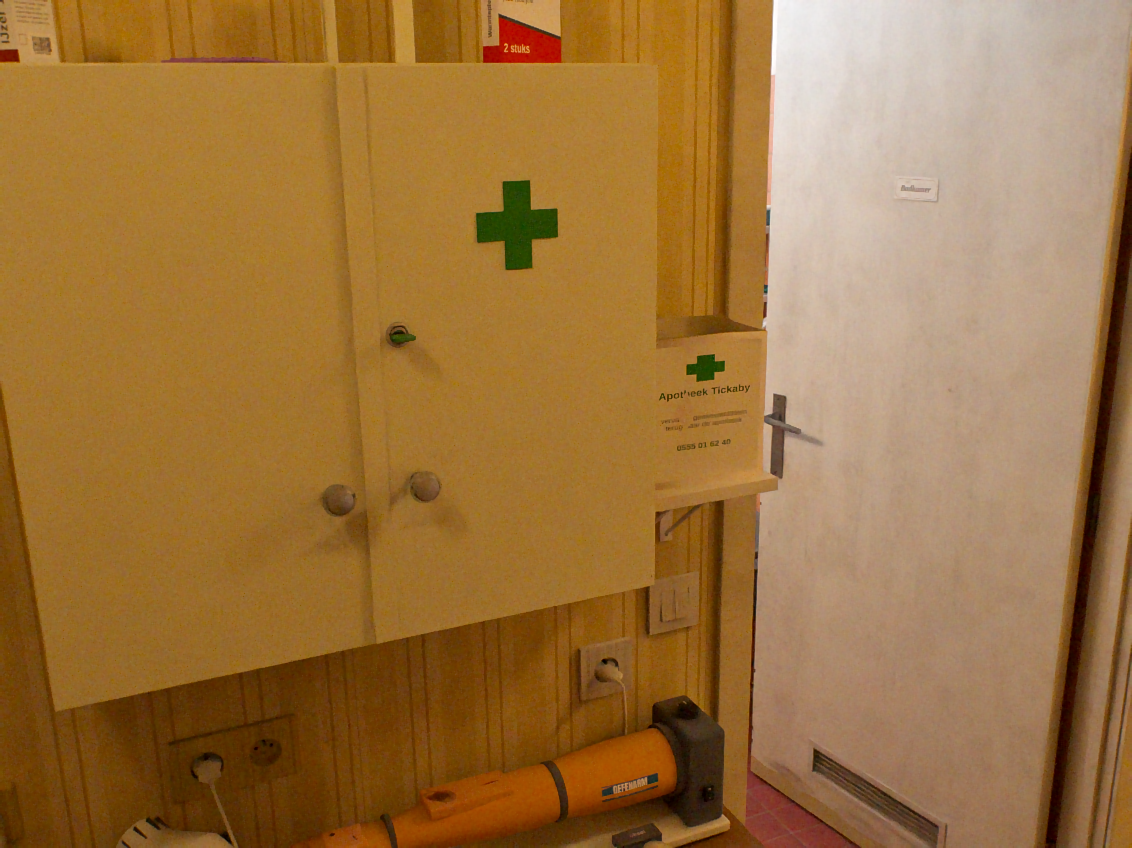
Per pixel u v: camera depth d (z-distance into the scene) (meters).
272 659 1.151
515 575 1.248
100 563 1.053
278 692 1.392
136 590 1.074
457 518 1.200
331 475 1.128
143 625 1.086
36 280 0.970
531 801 1.450
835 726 2.763
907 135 2.284
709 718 1.562
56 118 0.945
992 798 2.388
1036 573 2.201
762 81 1.450
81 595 1.054
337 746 1.446
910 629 2.503
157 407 1.040
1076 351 2.049
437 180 1.097
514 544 1.238
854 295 2.475
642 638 1.610
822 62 2.440
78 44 1.123
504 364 1.178
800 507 2.736
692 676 1.667
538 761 1.587
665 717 1.573
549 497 1.241
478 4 1.282
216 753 1.369
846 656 2.689
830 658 2.737
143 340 1.020
